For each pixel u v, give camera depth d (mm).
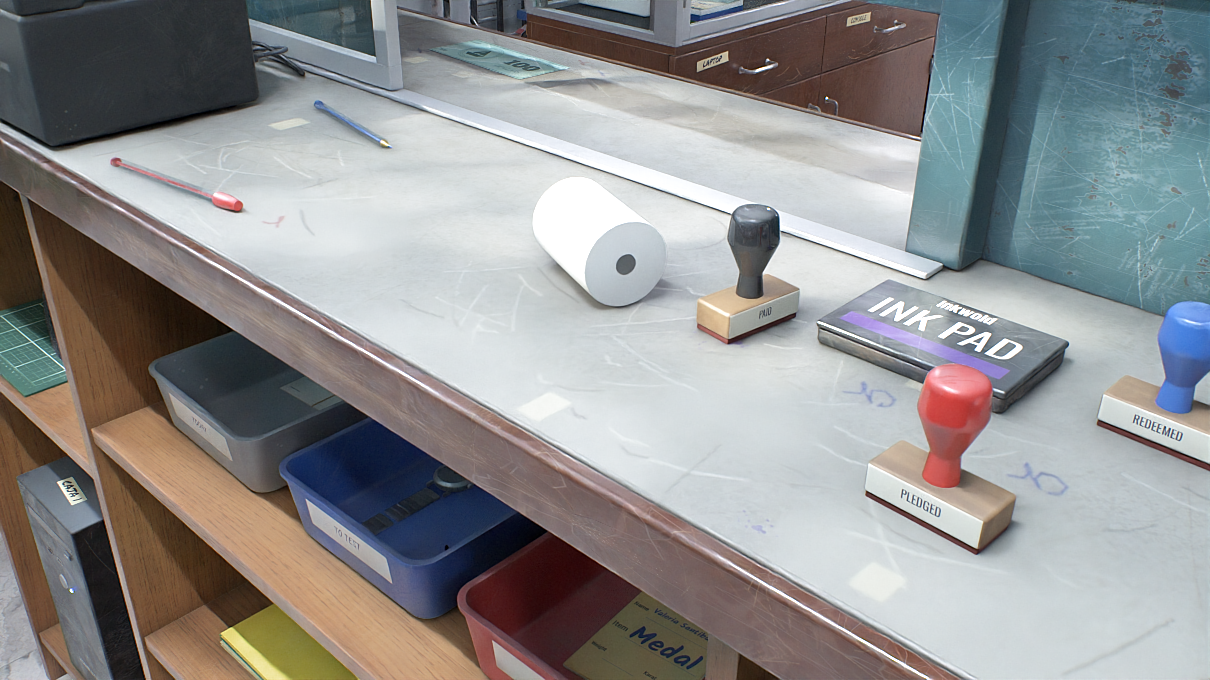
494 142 908
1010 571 443
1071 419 543
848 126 953
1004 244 694
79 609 1441
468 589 799
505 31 5406
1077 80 628
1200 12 572
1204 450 503
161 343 1132
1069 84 632
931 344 581
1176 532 466
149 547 1205
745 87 2760
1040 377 570
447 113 961
